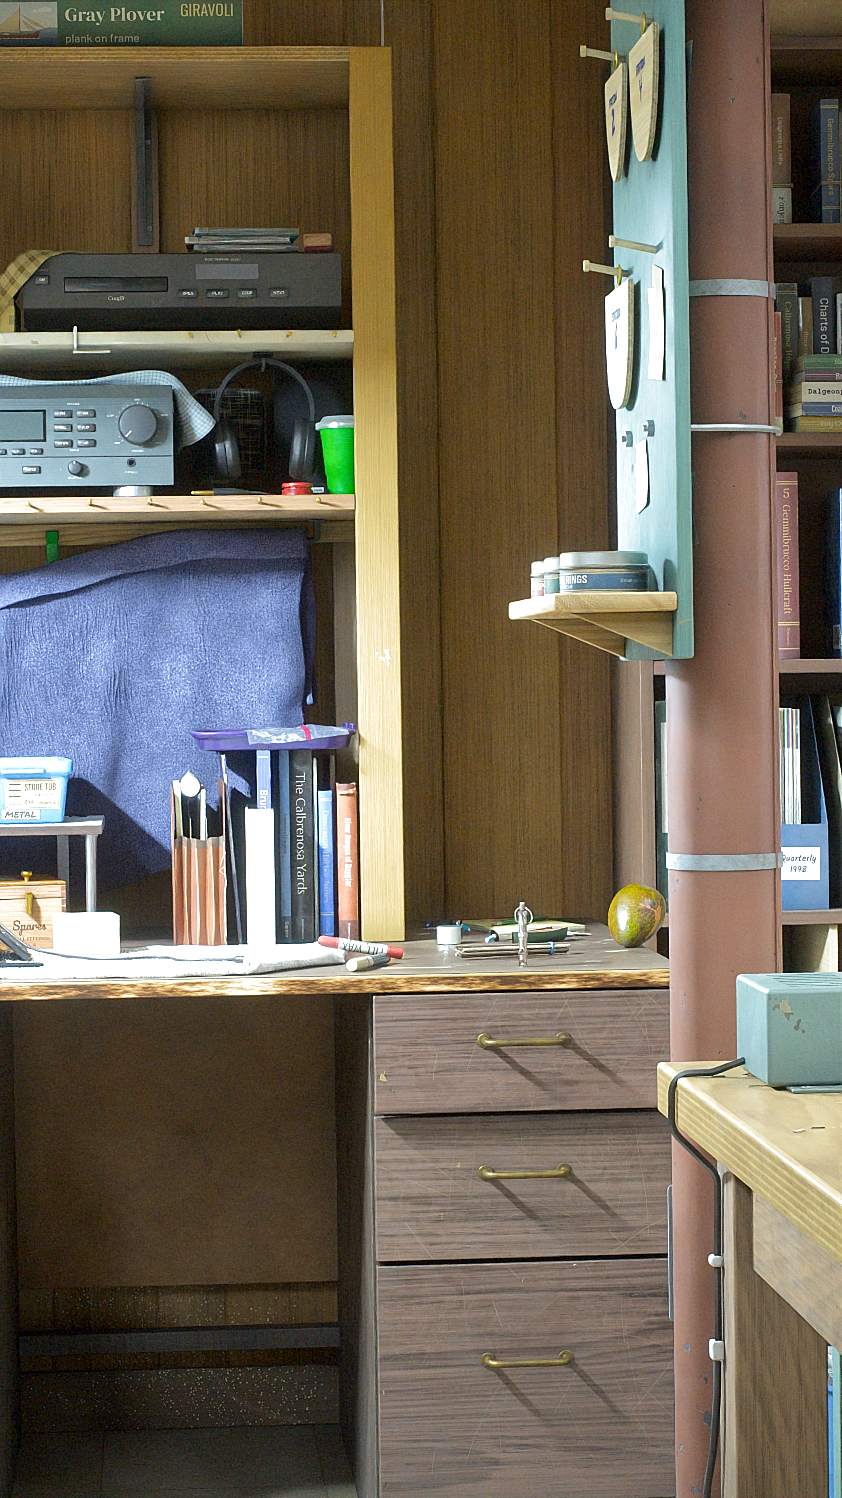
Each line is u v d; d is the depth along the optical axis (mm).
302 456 4688
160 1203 4939
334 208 4976
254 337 4579
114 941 4410
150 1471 4724
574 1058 4136
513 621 5017
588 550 5024
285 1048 4949
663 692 5014
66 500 4564
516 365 5010
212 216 4962
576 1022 4135
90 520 4804
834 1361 3020
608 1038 4139
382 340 4592
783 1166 2096
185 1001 4936
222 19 4612
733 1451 2504
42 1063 4921
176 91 4800
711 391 2661
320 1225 4958
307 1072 4952
